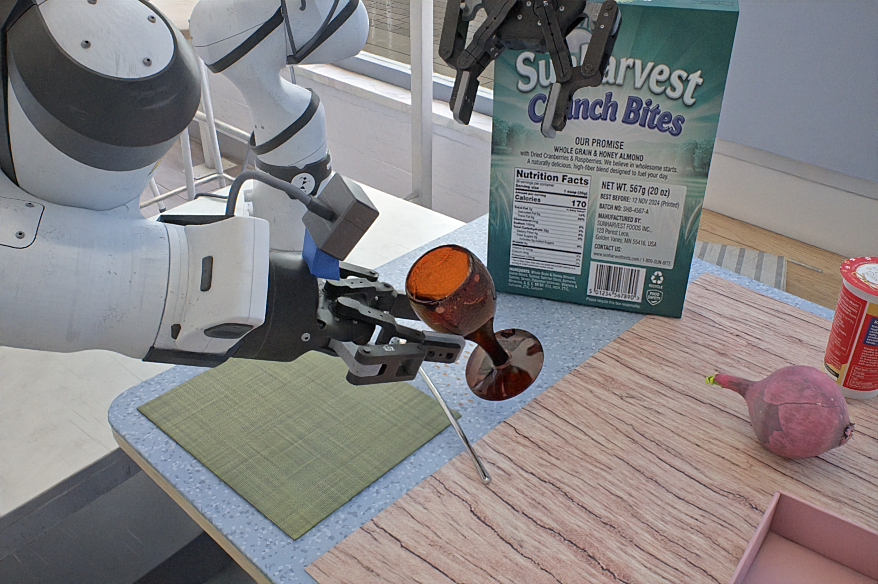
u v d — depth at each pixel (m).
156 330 0.484
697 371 0.743
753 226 1.629
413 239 1.343
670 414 0.692
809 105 1.439
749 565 0.544
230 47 1.134
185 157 1.860
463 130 2.122
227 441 0.659
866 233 1.482
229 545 0.585
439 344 0.594
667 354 0.765
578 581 0.547
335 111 2.510
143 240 0.487
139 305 0.476
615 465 0.640
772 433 0.621
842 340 0.693
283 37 1.143
